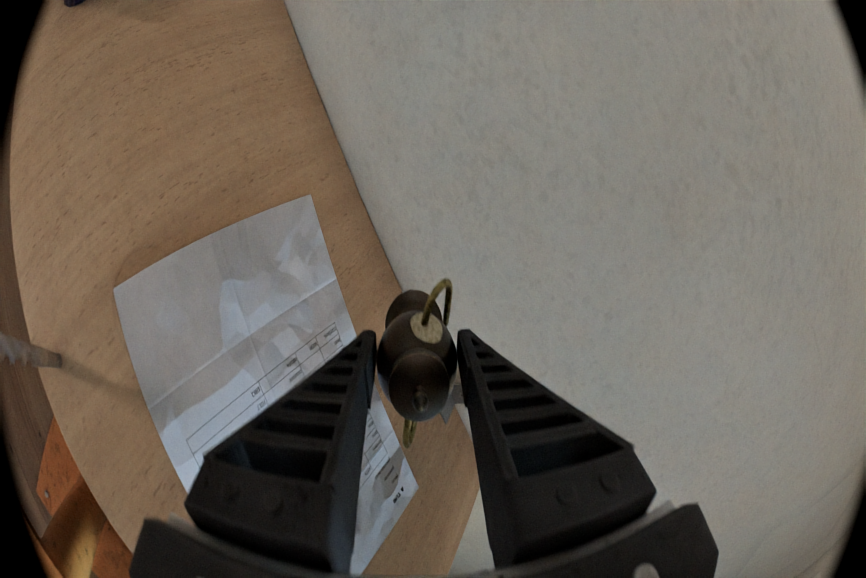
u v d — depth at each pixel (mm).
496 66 168
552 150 176
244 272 165
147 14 88
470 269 247
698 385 180
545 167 183
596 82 144
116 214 89
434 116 203
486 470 68
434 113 202
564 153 173
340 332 224
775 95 70
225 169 159
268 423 65
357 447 75
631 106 139
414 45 184
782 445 130
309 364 197
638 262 176
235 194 165
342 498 55
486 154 199
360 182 261
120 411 80
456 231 237
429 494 272
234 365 150
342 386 82
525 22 147
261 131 185
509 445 62
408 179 237
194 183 139
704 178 128
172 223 124
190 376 124
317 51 218
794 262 94
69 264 56
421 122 210
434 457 289
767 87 73
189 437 116
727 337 152
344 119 239
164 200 120
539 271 218
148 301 107
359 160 251
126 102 88
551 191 188
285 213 197
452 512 295
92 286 72
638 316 191
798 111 57
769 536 159
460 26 166
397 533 230
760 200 105
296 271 199
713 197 128
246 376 156
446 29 170
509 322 251
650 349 195
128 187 96
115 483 64
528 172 190
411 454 264
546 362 250
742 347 145
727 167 115
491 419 70
